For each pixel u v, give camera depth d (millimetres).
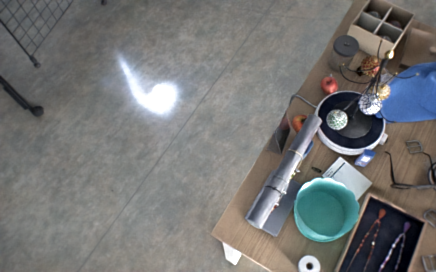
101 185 2187
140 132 2321
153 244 2040
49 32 2546
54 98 2440
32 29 2682
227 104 2384
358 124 1411
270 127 2309
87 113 2387
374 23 1579
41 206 2145
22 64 2558
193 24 2658
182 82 2462
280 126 1328
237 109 2367
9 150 2296
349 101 1454
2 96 2457
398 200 1339
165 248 2029
